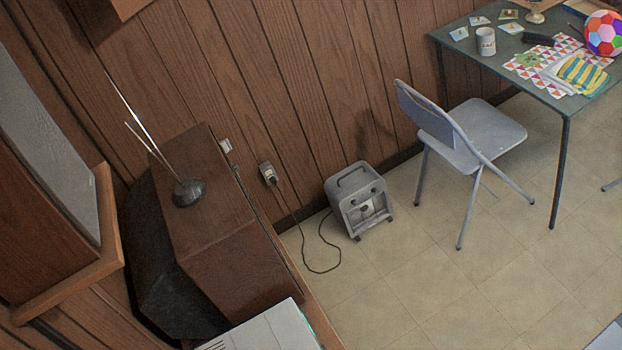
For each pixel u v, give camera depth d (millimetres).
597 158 2094
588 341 1500
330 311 1994
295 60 1881
